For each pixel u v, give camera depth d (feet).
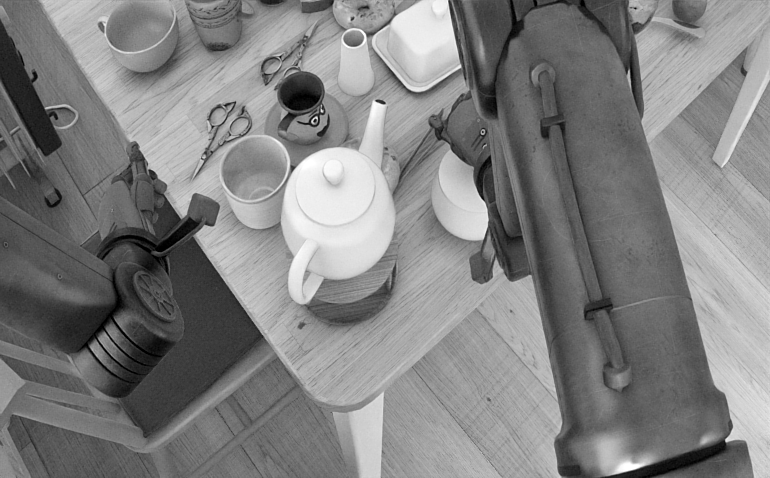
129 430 3.532
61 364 3.543
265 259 3.063
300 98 3.283
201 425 5.282
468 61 1.370
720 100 6.502
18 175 6.262
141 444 3.679
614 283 1.102
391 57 3.494
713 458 1.004
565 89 1.213
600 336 1.087
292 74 3.157
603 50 1.241
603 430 1.053
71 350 1.724
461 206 2.864
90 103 6.589
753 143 6.292
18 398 2.482
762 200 6.032
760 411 5.226
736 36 3.580
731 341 5.482
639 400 1.043
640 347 1.066
